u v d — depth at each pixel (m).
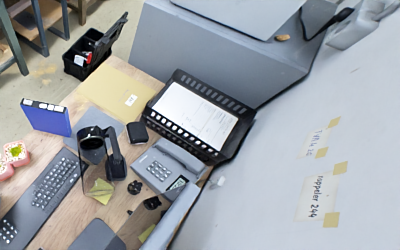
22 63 1.808
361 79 0.425
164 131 0.827
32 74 1.962
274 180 0.452
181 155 0.695
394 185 0.253
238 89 0.782
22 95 1.849
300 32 0.688
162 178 0.692
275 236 0.354
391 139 0.293
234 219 0.483
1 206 0.715
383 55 0.416
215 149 0.661
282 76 0.654
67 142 0.818
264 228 0.386
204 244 0.521
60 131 0.796
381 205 0.251
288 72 0.636
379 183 0.269
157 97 0.832
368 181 0.282
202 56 0.784
